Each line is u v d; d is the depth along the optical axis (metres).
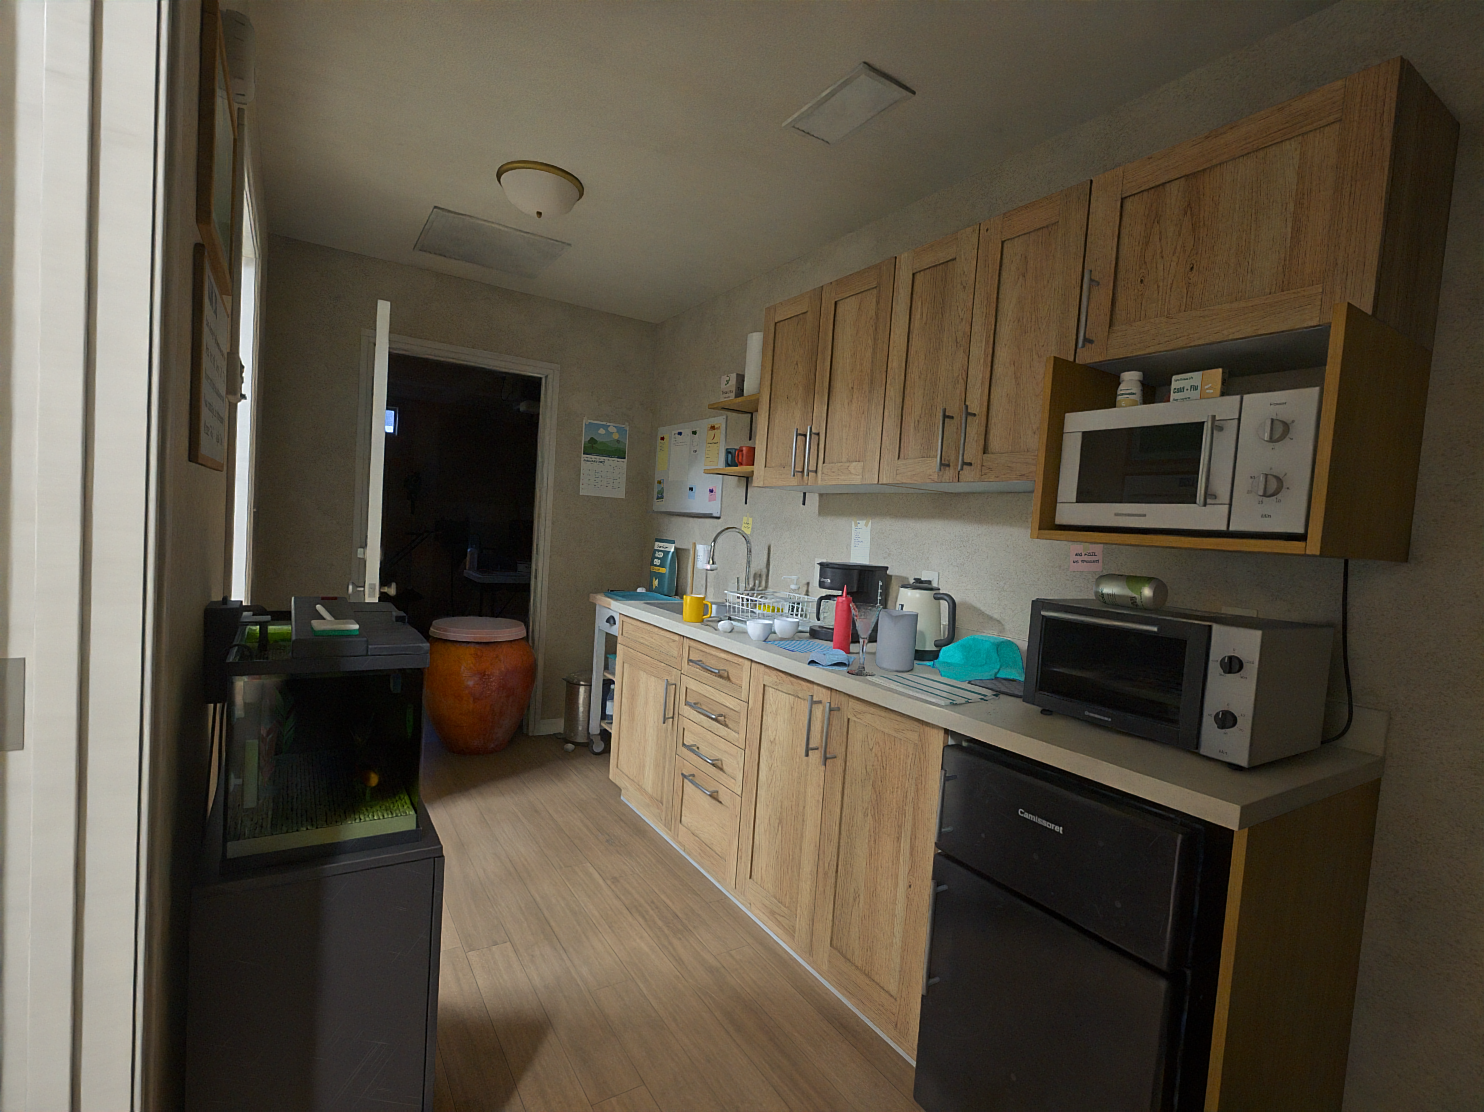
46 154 0.629
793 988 1.930
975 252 1.833
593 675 3.682
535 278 3.481
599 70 1.846
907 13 1.572
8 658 0.650
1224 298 1.344
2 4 0.615
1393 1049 1.341
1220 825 1.139
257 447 2.849
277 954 1.014
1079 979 1.213
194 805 1.179
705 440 3.624
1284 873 1.147
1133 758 1.238
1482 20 1.280
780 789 2.064
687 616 2.563
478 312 3.642
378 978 1.090
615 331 4.044
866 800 1.760
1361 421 1.163
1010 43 1.644
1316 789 1.186
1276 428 1.180
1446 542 1.300
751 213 2.626
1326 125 1.216
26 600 0.654
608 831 2.820
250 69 1.166
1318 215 1.224
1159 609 1.447
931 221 2.385
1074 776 1.319
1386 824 1.359
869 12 1.577
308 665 1.025
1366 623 1.393
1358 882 1.343
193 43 0.890
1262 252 1.294
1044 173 2.027
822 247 2.878
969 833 1.416
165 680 0.746
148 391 0.691
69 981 0.684
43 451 0.644
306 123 2.207
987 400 1.789
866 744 1.766
